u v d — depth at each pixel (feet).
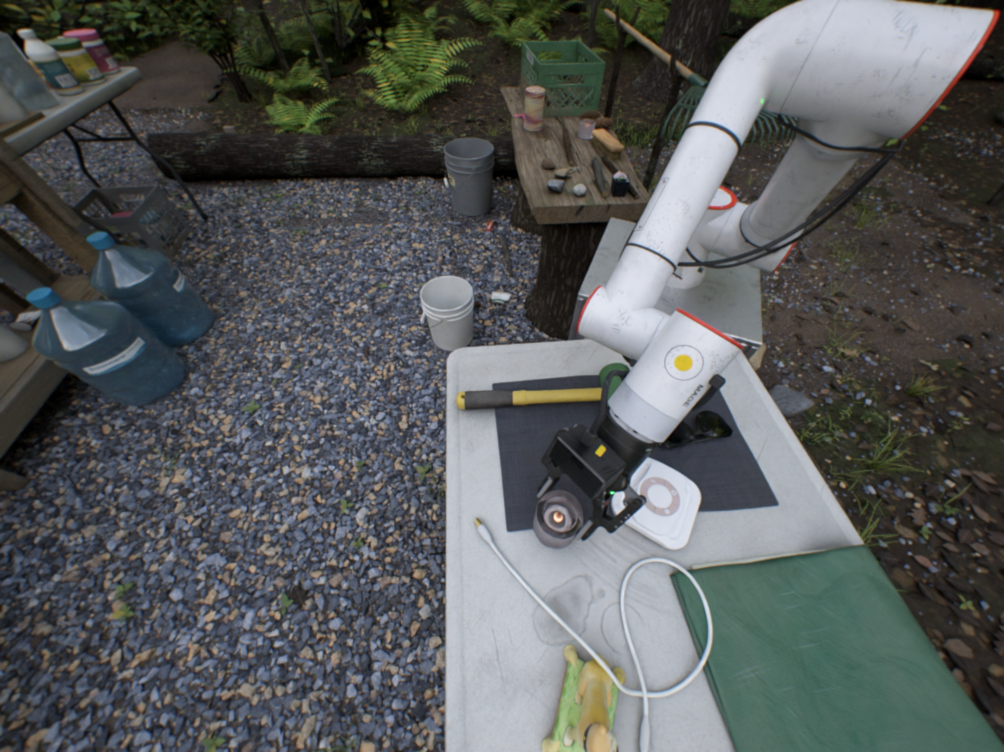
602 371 2.183
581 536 1.566
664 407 1.311
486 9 15.471
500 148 8.505
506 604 1.574
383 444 4.618
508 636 1.507
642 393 1.339
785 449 2.046
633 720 1.360
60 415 4.797
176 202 8.065
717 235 2.721
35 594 3.607
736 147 1.570
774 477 1.945
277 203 8.131
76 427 4.690
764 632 1.521
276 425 4.754
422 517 4.119
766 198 2.210
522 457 1.980
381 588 3.681
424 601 3.612
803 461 2.004
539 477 1.914
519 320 6.050
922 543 4.060
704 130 1.553
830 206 1.703
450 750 1.305
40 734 3.002
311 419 4.804
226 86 12.217
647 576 1.650
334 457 4.515
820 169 1.785
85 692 3.179
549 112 5.687
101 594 3.607
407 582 3.702
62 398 4.957
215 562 3.801
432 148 8.395
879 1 1.316
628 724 1.354
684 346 1.261
